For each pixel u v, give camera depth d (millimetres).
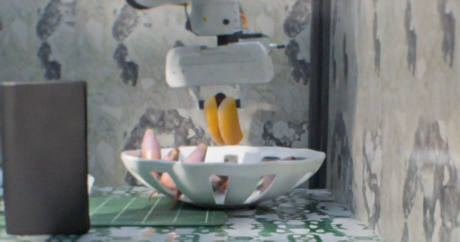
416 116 717
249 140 1396
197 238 864
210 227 942
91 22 1303
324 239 876
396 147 807
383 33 862
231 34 1142
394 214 820
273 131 1398
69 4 1289
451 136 602
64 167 843
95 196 1232
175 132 1375
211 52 1081
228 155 1332
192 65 1112
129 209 1072
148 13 1313
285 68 1371
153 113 1361
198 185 999
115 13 1305
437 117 643
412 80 729
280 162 1002
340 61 1207
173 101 1361
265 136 1398
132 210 1062
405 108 762
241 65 1089
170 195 1068
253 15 1338
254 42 1072
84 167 848
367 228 961
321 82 1355
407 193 759
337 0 1230
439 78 632
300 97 1388
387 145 854
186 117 1371
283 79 1375
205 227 941
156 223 951
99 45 1316
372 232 931
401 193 786
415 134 722
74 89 823
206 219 992
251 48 1074
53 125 828
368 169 973
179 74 1123
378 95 901
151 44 1329
